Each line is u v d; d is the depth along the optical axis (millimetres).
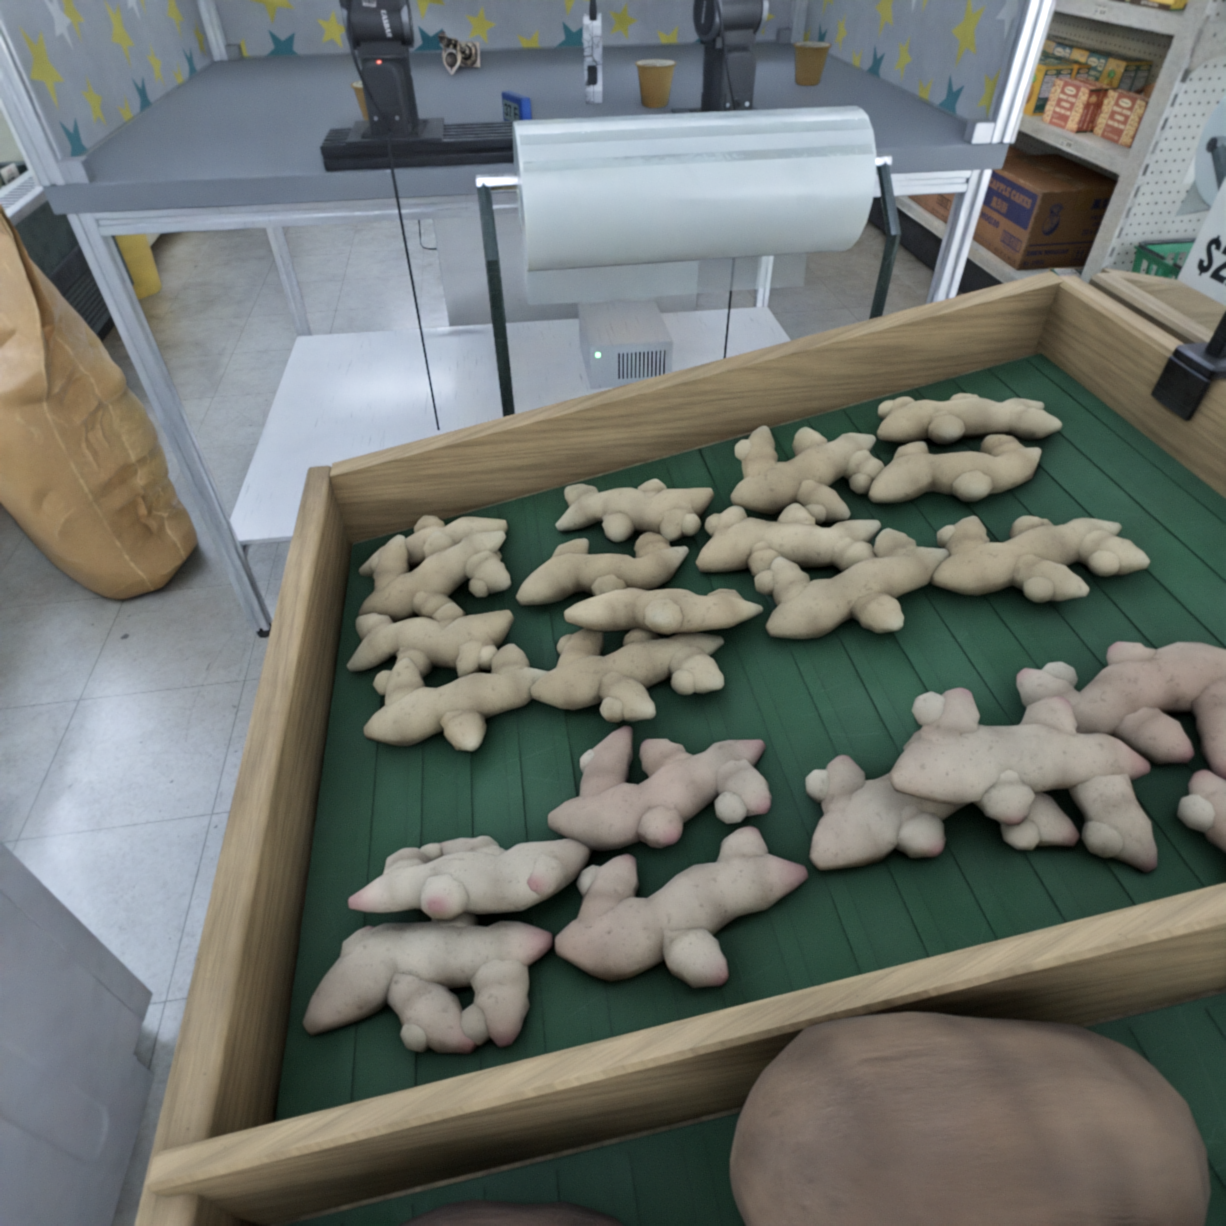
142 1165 960
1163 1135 226
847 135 569
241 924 354
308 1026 363
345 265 3197
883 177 609
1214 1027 301
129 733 1447
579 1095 275
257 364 2548
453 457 624
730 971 352
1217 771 358
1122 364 553
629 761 433
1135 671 385
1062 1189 206
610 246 583
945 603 473
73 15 1159
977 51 1216
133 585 1677
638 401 616
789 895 371
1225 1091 287
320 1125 274
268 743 427
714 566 524
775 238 599
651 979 358
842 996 267
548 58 1739
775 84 1502
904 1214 200
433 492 643
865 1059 228
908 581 467
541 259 586
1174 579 449
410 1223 266
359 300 2930
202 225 1100
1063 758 347
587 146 549
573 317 2365
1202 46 1830
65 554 1621
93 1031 912
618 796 399
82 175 1034
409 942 369
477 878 370
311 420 1826
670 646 469
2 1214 750
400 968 365
